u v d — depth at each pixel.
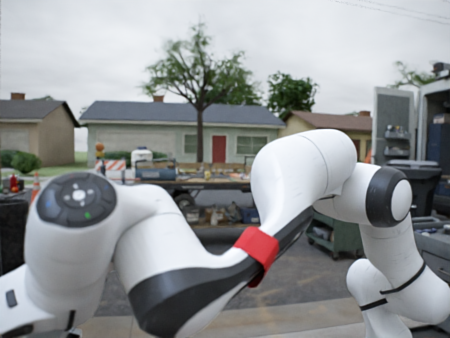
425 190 4.384
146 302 0.290
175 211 0.365
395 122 5.529
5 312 0.307
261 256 0.350
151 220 0.336
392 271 0.651
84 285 0.301
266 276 3.226
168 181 3.913
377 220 0.509
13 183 3.674
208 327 2.240
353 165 0.514
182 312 0.287
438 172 4.269
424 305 0.631
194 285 0.293
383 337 0.706
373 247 0.654
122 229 0.321
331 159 0.472
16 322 0.304
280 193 0.414
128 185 0.368
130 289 0.309
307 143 0.469
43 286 0.296
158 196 0.365
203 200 8.051
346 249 3.666
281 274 3.283
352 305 2.578
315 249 4.151
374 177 0.511
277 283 3.050
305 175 0.436
